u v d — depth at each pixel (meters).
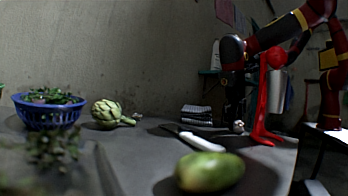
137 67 0.621
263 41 0.418
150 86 0.665
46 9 0.354
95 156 0.205
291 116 2.007
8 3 0.232
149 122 0.522
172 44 0.732
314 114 1.589
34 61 0.353
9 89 0.286
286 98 2.077
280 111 0.331
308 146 1.560
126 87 0.594
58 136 0.153
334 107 0.416
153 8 0.650
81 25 0.457
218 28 0.990
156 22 0.666
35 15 0.329
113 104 0.369
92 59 0.499
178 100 0.773
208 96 0.932
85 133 0.300
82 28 0.461
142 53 0.632
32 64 0.348
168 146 0.315
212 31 0.943
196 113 0.559
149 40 0.650
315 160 1.057
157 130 0.434
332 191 0.398
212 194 0.146
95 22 0.491
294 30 0.315
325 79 0.459
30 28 0.325
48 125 0.221
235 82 0.403
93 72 0.505
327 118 0.450
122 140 0.311
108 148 0.254
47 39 0.378
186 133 0.372
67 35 0.427
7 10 0.237
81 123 0.364
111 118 0.349
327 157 0.996
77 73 0.466
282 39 0.365
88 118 0.431
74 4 0.425
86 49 0.481
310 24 0.266
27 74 0.337
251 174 0.187
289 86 2.066
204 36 0.888
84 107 0.486
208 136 0.414
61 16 0.400
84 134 0.292
